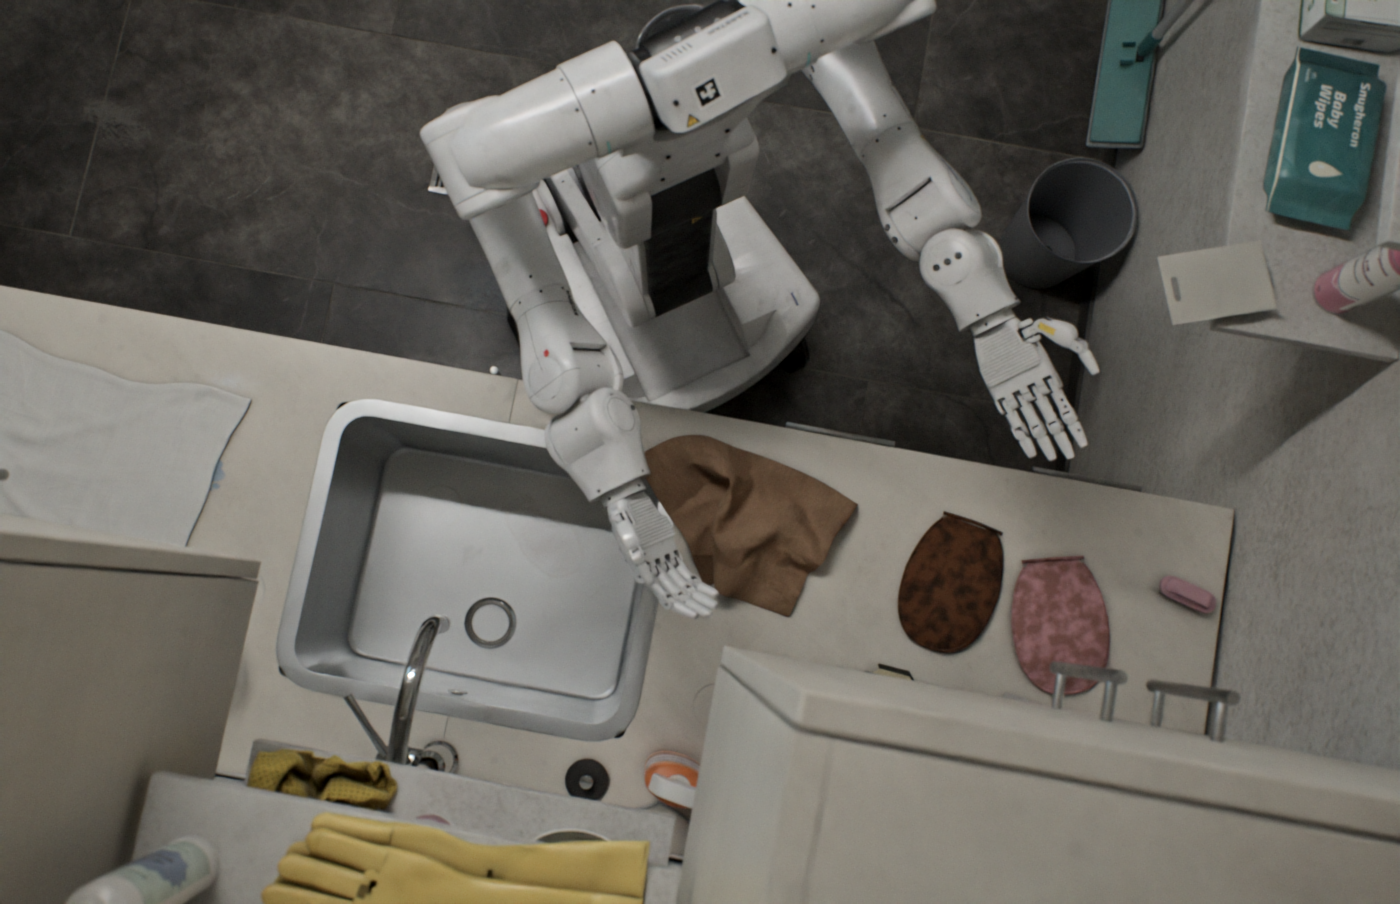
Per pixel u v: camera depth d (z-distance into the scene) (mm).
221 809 1010
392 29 2832
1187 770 572
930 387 2742
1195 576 1798
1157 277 2341
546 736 1765
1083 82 2828
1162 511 1809
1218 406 1962
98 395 1814
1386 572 1424
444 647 2033
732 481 1753
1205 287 1470
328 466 1806
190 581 1050
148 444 1807
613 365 1494
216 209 2778
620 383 1492
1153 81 2582
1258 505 1765
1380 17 1462
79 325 1829
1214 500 1912
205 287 2757
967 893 561
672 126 1193
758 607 1788
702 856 967
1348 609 1487
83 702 890
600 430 1419
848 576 1794
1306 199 1469
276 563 1791
